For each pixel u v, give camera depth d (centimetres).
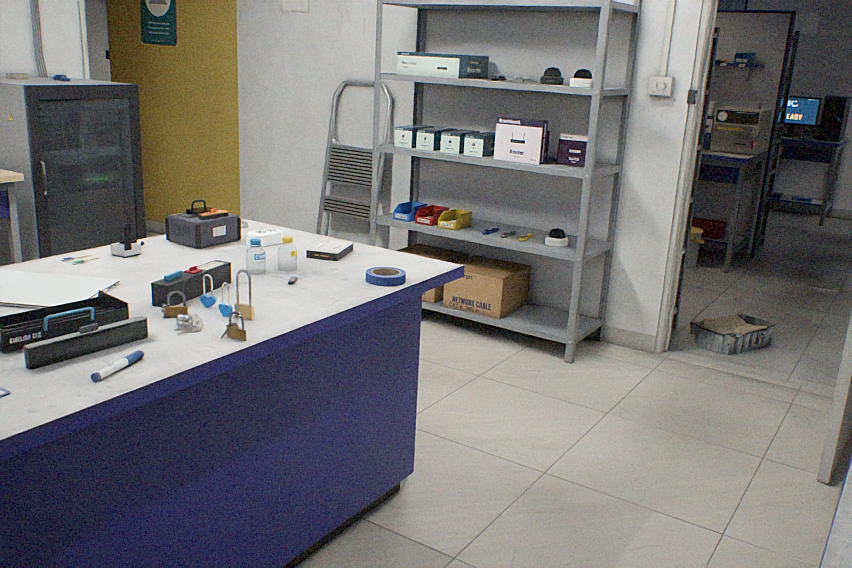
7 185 335.2
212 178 538.3
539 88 354.1
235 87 509.0
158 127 557.3
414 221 416.7
